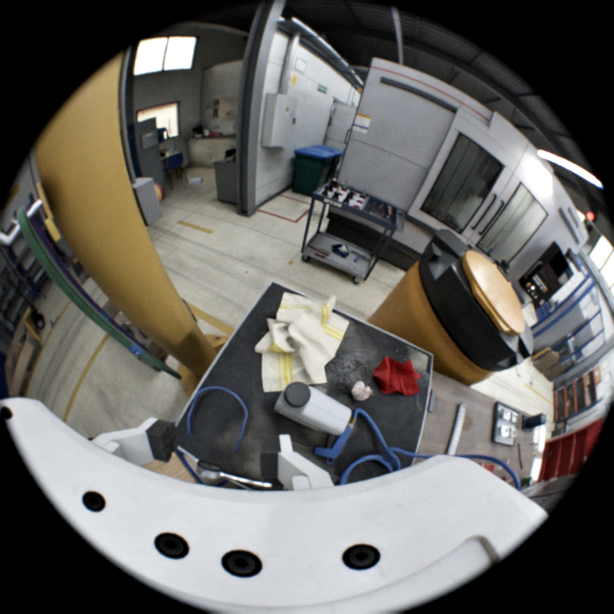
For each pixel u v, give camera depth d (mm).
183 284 1795
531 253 1181
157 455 56
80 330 1198
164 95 1534
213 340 1525
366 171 1667
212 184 3218
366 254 2316
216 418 433
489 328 536
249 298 1839
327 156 2555
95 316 265
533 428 552
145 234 391
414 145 1215
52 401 615
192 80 1691
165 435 63
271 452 67
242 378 509
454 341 736
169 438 67
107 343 1256
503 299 566
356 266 2147
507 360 567
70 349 1040
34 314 734
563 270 749
